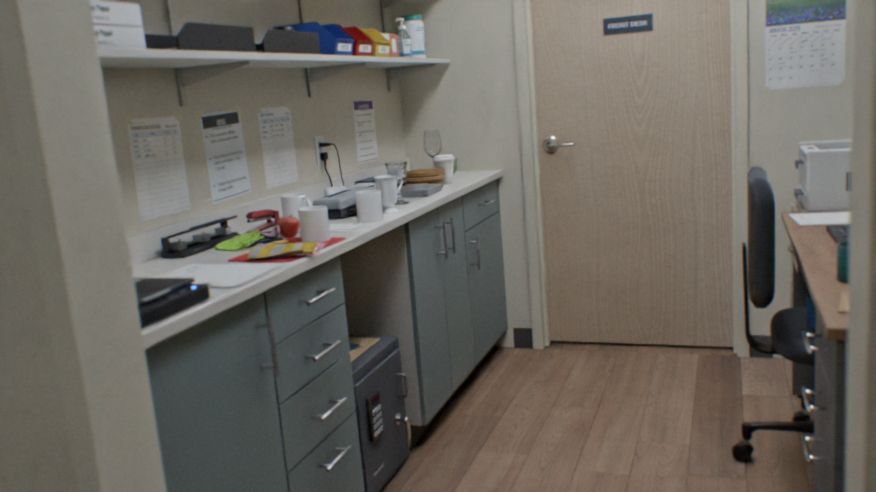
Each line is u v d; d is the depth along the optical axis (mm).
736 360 3513
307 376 2045
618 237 3728
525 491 2530
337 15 3245
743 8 3259
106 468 1282
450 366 3102
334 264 2192
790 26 3224
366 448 2461
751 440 2752
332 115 3195
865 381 850
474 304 3402
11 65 1156
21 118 1171
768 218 2247
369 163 3522
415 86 3829
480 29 3663
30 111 1162
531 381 3461
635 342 3804
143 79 2159
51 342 1260
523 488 2550
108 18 1697
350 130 3347
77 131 1231
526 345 3903
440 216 3008
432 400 2907
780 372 3336
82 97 1242
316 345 2092
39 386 1289
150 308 1477
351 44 2776
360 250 2791
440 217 3008
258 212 2496
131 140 2111
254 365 1817
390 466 2634
